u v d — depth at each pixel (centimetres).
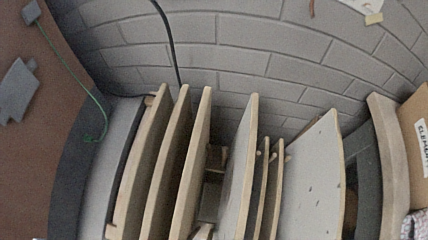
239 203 24.6
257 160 58.4
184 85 35.7
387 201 15.3
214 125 62.5
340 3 15.3
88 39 30.3
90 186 35.4
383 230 12.9
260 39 27.3
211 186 81.6
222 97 46.1
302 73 32.0
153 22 26.8
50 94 21.1
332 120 31.6
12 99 10.2
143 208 30.9
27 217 11.2
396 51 15.7
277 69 33.0
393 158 17.3
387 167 18.2
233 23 25.4
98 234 28.7
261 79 36.9
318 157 35.0
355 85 29.2
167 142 29.4
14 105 10.8
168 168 30.4
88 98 34.2
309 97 38.2
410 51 12.8
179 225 22.4
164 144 29.2
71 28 26.0
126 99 49.5
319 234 24.2
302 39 24.6
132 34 29.6
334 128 30.4
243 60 32.9
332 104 37.9
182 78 41.6
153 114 32.4
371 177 25.2
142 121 45.3
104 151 40.8
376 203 20.4
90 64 39.6
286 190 48.5
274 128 56.3
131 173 26.5
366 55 21.2
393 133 19.8
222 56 33.0
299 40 25.0
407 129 17.5
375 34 16.2
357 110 36.5
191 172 26.9
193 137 29.8
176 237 21.4
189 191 27.3
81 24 25.5
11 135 11.1
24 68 11.7
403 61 16.0
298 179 42.6
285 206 45.5
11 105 10.1
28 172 14.9
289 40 25.8
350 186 82.7
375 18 13.4
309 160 39.2
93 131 37.8
